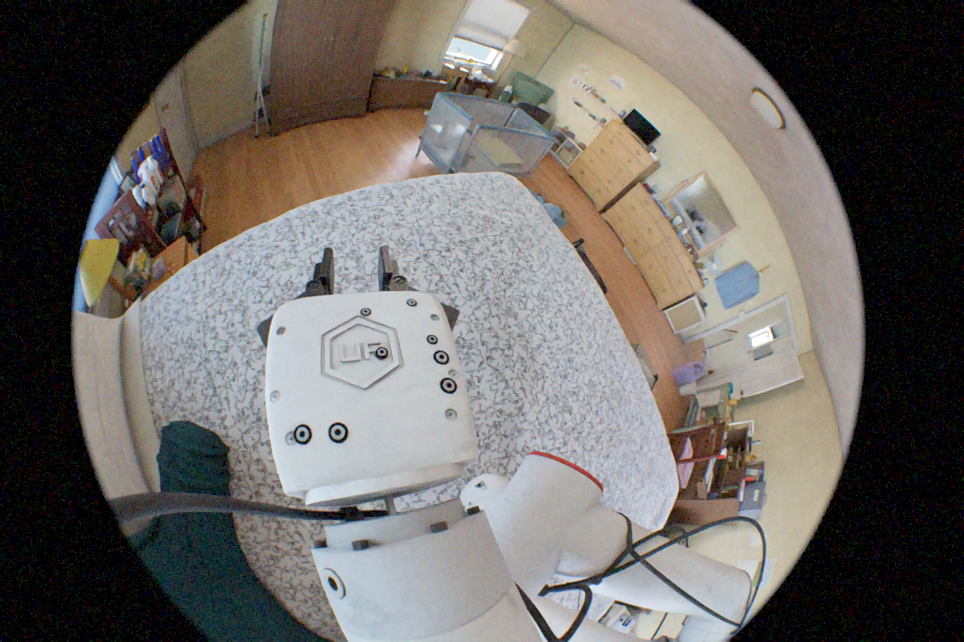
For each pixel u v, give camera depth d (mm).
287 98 1118
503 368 628
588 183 2887
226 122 999
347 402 87
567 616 166
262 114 1144
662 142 1939
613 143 2242
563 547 121
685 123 1473
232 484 291
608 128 2154
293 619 184
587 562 112
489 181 879
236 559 187
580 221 2635
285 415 75
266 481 333
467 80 2201
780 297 1301
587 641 110
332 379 91
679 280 2422
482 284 694
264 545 268
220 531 186
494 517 150
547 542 122
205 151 1009
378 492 68
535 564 113
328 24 582
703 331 2661
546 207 1923
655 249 2547
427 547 54
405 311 127
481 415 567
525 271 777
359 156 1695
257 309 433
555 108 2845
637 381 854
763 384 1506
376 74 1555
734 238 1735
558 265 862
